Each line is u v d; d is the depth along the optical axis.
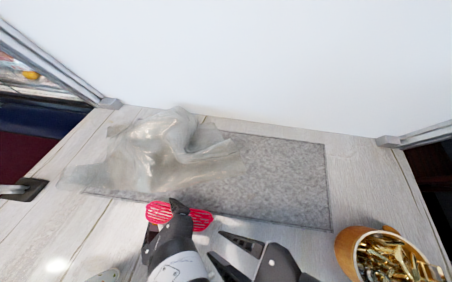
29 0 0.216
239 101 0.381
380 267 0.266
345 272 0.269
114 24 0.232
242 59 0.259
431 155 1.051
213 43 0.239
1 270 0.265
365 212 0.348
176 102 0.431
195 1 0.188
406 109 0.320
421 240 0.324
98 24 0.236
